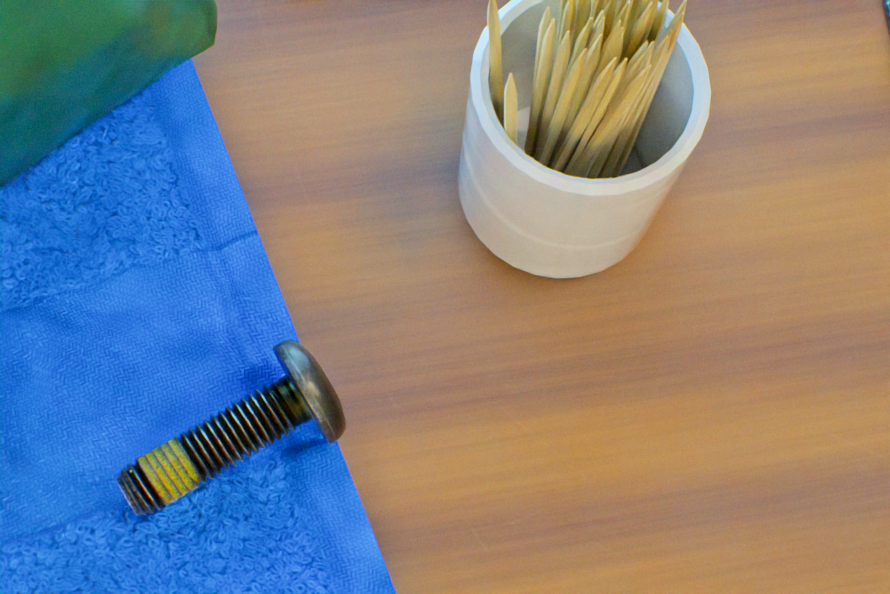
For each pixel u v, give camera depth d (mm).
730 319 458
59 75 424
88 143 454
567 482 443
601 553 439
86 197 450
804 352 457
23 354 438
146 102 458
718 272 461
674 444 448
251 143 462
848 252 466
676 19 404
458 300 454
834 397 454
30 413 434
